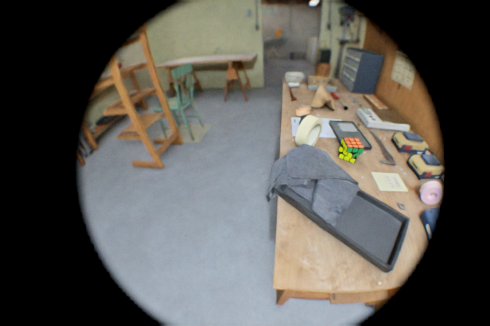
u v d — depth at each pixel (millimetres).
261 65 3338
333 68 3187
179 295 871
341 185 410
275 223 1224
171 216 1286
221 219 1262
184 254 1062
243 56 2734
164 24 2861
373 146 583
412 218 357
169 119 1820
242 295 881
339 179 418
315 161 439
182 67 1655
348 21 2262
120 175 1665
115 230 1176
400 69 719
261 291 896
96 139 2335
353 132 636
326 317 771
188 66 1767
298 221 375
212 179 1585
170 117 1800
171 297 859
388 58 816
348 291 265
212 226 1219
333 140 617
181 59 3077
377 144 593
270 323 770
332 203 379
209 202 1384
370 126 674
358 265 295
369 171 487
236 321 780
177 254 1060
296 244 336
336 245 329
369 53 859
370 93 1020
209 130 2301
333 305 814
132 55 2963
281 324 764
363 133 652
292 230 359
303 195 413
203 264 1015
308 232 354
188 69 1776
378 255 297
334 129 645
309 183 432
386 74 860
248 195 1427
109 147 2113
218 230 1194
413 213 367
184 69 1698
